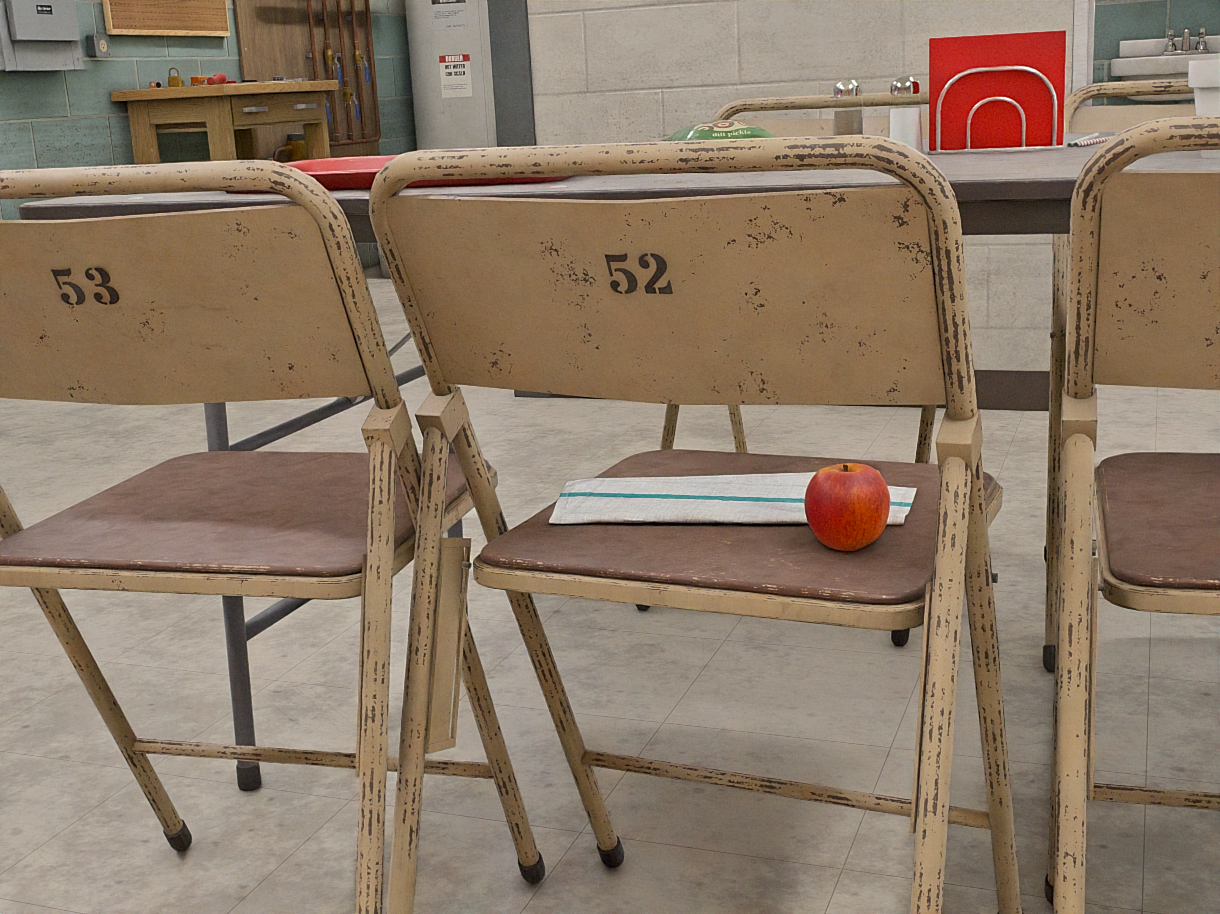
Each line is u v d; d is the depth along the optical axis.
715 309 1.045
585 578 1.175
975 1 3.400
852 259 0.986
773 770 1.815
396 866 1.200
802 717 1.959
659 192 1.381
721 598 1.126
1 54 4.778
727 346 1.064
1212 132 0.934
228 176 1.066
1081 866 1.063
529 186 1.500
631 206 1.010
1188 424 3.376
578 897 1.556
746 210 0.985
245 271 1.115
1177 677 2.020
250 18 6.189
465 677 1.381
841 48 3.532
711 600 1.130
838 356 1.041
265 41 6.298
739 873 1.586
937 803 1.024
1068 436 1.080
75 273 1.140
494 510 1.298
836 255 0.987
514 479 3.220
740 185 1.360
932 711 1.028
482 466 1.271
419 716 1.203
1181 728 1.868
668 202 0.999
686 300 1.048
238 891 1.604
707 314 1.050
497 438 3.603
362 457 1.568
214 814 1.780
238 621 1.777
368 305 1.124
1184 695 1.962
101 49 5.299
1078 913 1.061
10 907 1.597
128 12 5.453
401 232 1.120
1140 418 3.455
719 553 1.190
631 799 1.761
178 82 5.502
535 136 3.864
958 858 1.592
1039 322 3.531
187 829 1.689
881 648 2.176
